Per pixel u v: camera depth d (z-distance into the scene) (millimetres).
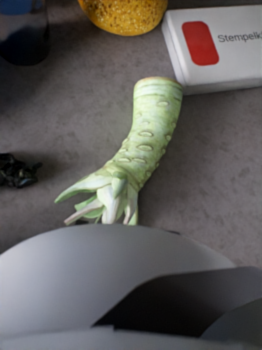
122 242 67
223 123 247
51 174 215
